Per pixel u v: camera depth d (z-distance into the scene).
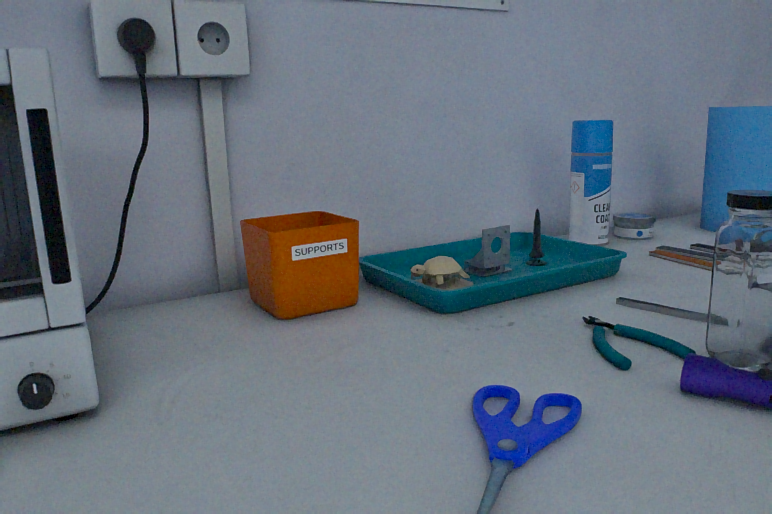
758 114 0.995
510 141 1.016
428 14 0.897
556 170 1.079
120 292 0.752
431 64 0.915
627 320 0.642
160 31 0.684
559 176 1.085
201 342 0.617
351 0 0.834
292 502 0.355
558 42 1.030
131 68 0.676
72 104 0.690
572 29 1.040
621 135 1.146
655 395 0.472
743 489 0.351
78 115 0.695
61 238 0.386
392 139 0.905
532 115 1.030
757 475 0.363
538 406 0.442
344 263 0.696
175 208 0.768
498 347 0.580
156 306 0.741
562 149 1.077
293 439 0.426
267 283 0.679
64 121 0.689
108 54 0.662
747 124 1.004
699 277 0.793
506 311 0.684
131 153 0.730
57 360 0.436
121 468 0.394
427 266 0.765
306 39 0.813
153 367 0.557
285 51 0.802
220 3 0.711
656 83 1.170
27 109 0.365
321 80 0.834
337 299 0.701
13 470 0.393
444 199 0.970
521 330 0.623
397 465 0.390
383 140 0.897
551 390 0.488
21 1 0.647
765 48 1.331
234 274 0.809
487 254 0.811
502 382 0.505
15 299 0.421
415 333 0.624
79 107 0.694
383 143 0.898
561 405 0.459
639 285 0.766
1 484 0.377
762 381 0.436
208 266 0.802
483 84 0.968
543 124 1.045
